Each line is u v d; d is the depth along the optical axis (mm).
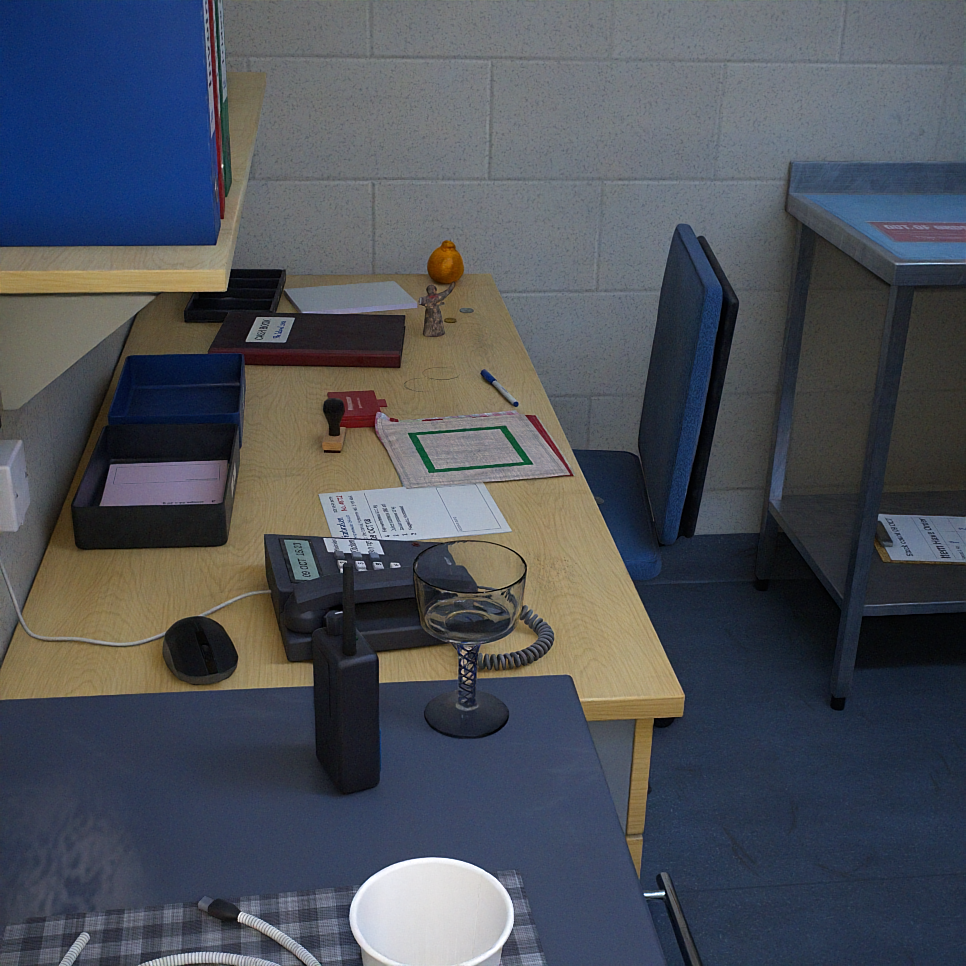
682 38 2548
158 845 960
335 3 2447
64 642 1341
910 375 2897
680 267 2194
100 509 1502
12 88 1159
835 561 2656
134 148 1192
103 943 868
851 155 2681
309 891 917
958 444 2981
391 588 1319
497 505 1660
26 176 1190
